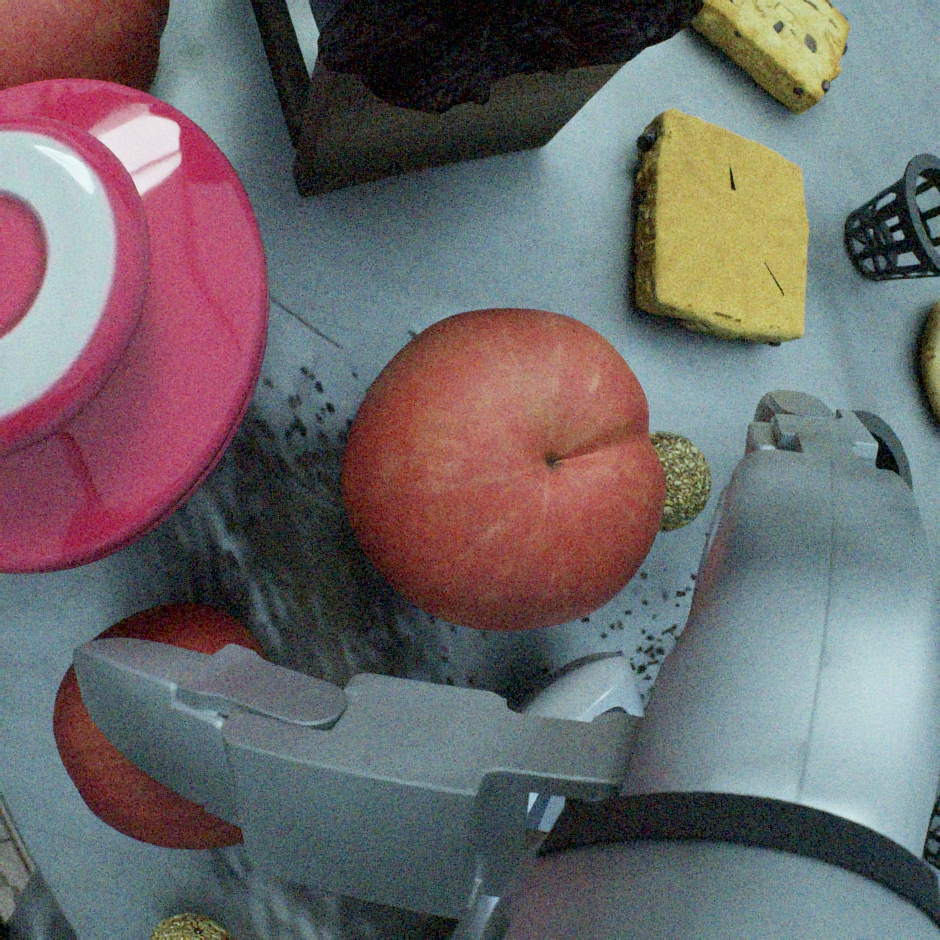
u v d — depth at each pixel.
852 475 0.108
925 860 0.312
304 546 0.219
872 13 0.318
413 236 0.233
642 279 0.246
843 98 0.302
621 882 0.052
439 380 0.164
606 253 0.255
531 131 0.227
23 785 0.187
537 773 0.087
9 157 0.094
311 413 0.222
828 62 0.273
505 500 0.159
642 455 0.175
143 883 0.198
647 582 0.256
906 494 0.102
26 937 0.310
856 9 0.313
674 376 0.262
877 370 0.297
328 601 0.221
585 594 0.171
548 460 0.167
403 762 0.088
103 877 0.193
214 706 0.099
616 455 0.171
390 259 0.230
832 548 0.088
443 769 0.087
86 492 0.118
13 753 0.187
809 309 0.285
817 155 0.292
